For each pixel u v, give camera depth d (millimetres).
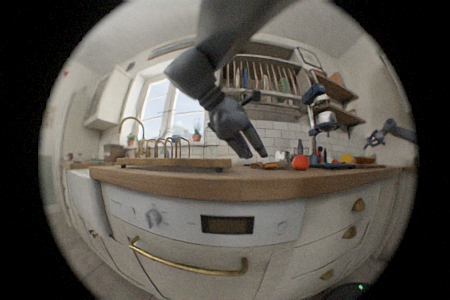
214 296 193
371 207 170
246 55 515
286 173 212
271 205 177
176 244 186
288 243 177
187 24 612
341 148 741
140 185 164
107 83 506
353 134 728
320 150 617
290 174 193
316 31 451
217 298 193
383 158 421
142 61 831
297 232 174
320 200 184
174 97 1040
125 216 190
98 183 199
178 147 798
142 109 1059
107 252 217
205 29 65
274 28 652
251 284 188
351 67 539
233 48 86
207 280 193
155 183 163
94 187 180
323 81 571
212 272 137
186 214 182
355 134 726
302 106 642
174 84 136
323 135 752
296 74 607
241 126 185
